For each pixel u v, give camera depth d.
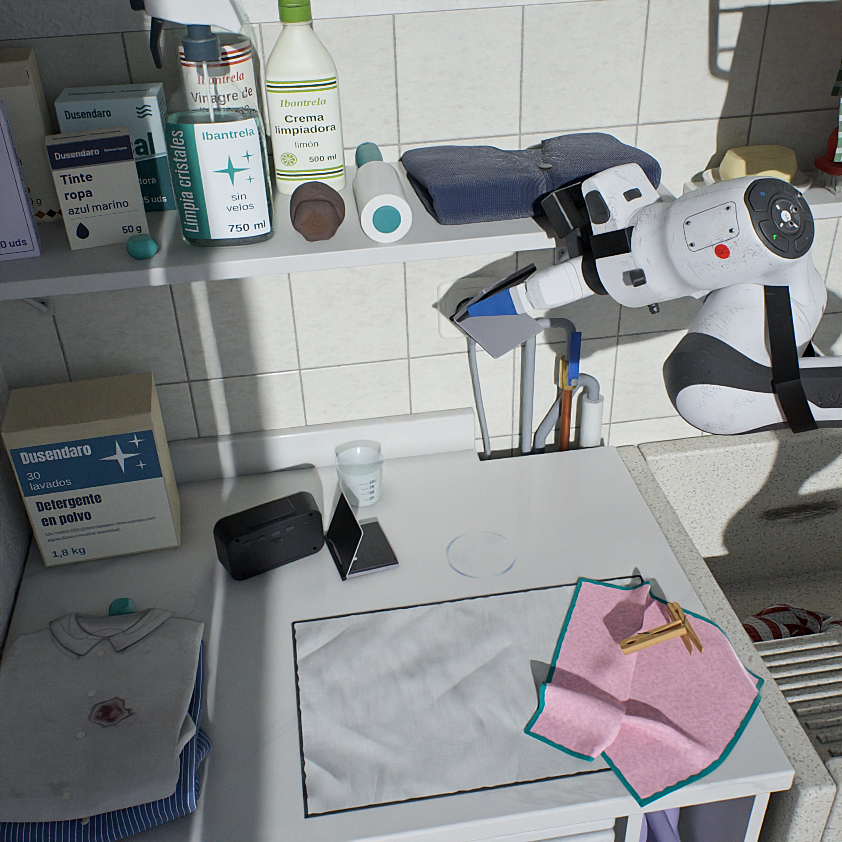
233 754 1.011
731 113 1.243
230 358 1.324
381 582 1.215
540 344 1.388
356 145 1.191
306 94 1.057
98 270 0.974
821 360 0.774
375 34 1.124
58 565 1.257
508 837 0.991
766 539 1.610
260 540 1.203
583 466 1.398
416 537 1.282
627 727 1.021
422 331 1.347
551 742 1.009
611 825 1.007
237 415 1.374
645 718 1.010
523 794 0.962
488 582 1.209
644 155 1.045
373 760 0.999
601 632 1.132
